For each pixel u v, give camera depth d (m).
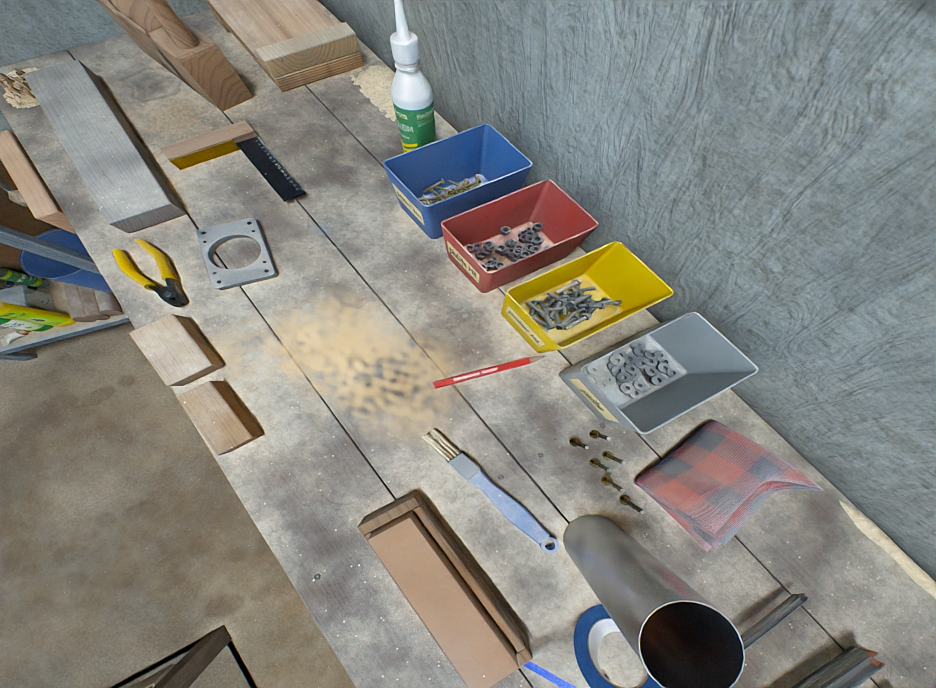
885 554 0.265
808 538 0.267
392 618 0.246
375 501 0.268
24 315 0.955
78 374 1.152
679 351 0.290
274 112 0.381
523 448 0.282
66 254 0.737
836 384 0.217
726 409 0.295
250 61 0.403
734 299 0.236
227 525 1.030
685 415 0.293
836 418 0.235
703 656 0.167
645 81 0.186
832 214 0.159
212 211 0.342
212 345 0.302
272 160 0.351
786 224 0.178
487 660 0.213
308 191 0.351
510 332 0.311
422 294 0.321
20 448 1.081
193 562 1.000
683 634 0.182
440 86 0.349
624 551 0.208
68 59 0.398
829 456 0.264
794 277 0.193
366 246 0.334
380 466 0.276
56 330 1.073
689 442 0.273
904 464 0.217
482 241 0.332
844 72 0.127
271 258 0.324
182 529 1.024
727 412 0.294
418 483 0.273
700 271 0.243
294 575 0.253
